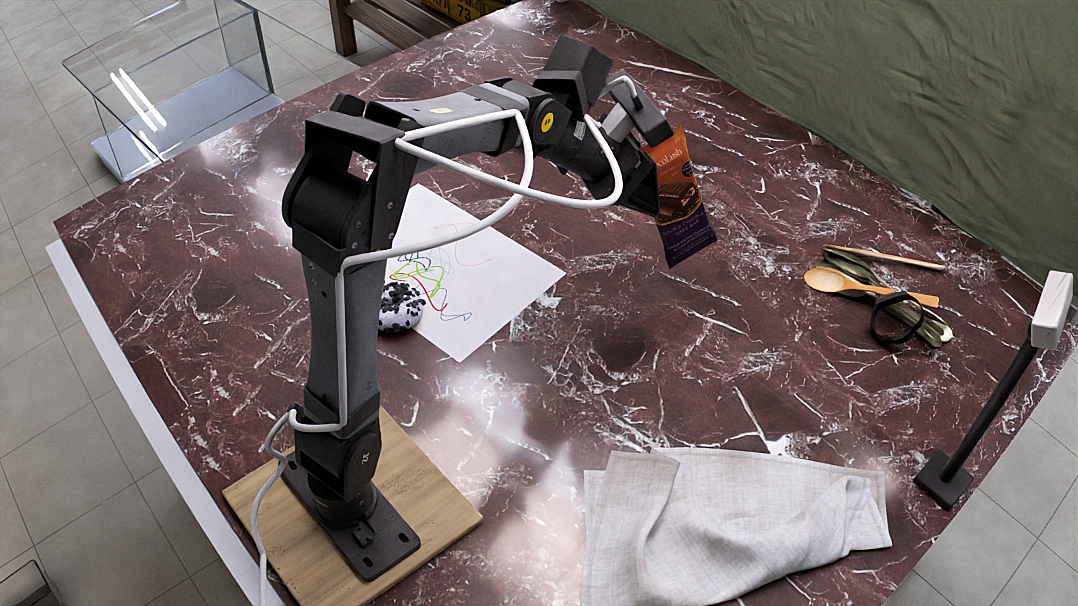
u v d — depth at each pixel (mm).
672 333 1110
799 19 1304
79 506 1807
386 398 1045
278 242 1234
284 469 952
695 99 1468
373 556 881
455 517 923
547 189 1303
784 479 958
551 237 1232
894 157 1290
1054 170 1056
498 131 787
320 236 676
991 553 1698
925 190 1282
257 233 1248
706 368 1071
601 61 903
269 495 940
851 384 1049
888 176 1318
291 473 949
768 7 1336
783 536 862
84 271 1203
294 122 1436
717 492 949
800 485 953
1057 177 1056
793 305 1140
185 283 1181
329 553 893
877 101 1260
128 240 1246
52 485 1842
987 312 1129
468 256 1207
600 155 944
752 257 1203
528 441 1002
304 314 1139
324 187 672
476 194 1297
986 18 1031
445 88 1494
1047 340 688
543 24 1646
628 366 1075
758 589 870
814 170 1337
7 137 2821
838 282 1146
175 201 1304
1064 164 1036
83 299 1168
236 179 1336
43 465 1879
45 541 1741
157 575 1701
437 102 761
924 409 1020
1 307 2234
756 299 1148
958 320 1119
